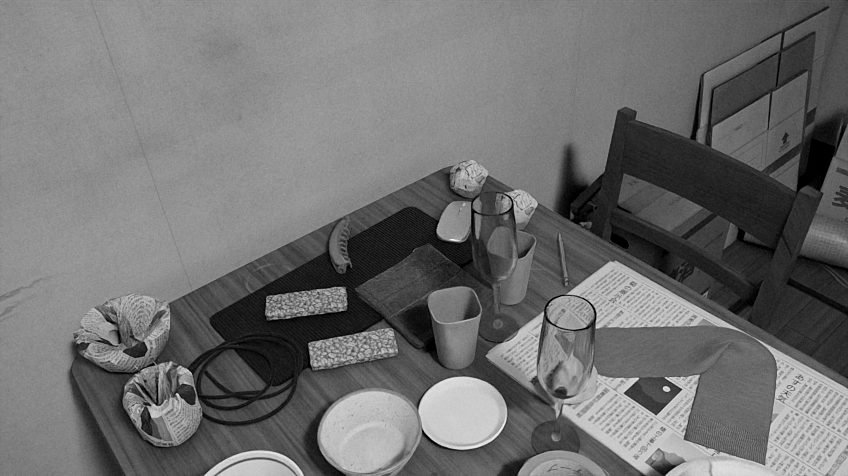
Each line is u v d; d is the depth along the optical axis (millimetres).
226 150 1028
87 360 966
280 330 989
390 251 1118
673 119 1880
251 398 887
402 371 923
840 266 2069
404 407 815
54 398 1031
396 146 1251
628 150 1311
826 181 2138
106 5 829
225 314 1020
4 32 773
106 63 860
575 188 1715
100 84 867
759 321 1191
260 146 1064
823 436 808
